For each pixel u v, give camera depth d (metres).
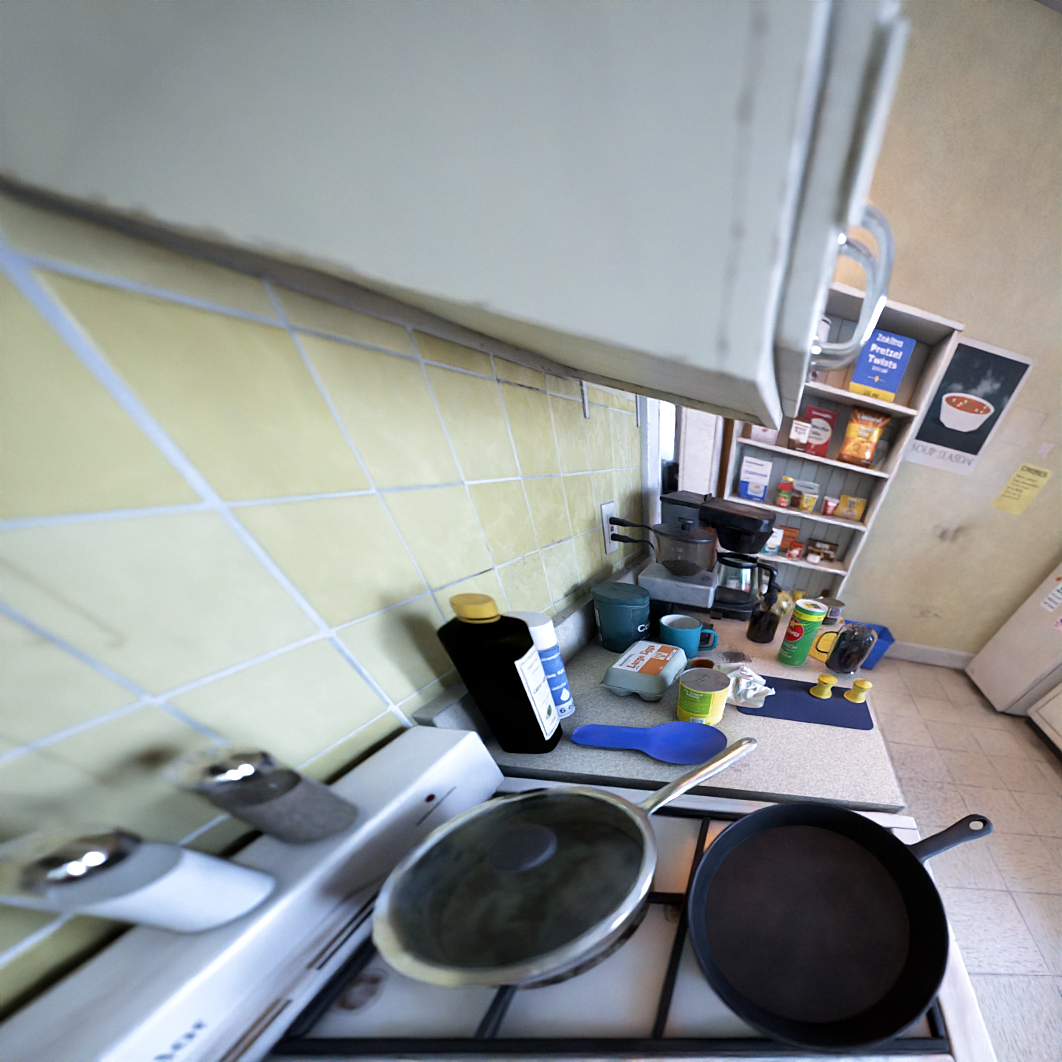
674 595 0.725
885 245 0.261
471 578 0.424
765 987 0.316
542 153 0.129
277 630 0.259
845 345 0.301
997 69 1.126
